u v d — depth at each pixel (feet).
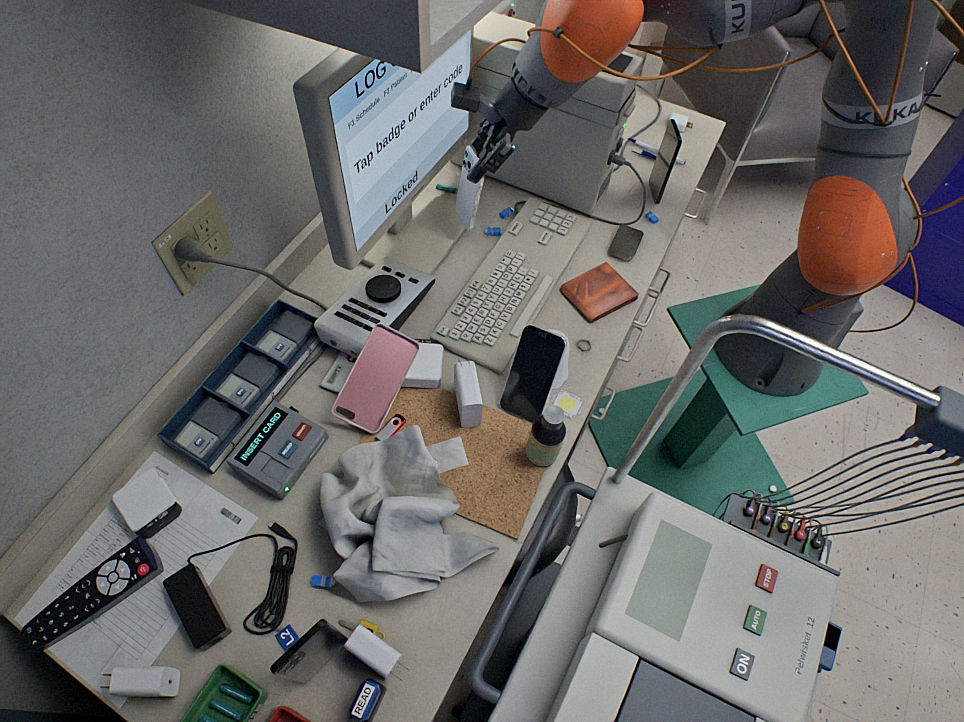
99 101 1.993
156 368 2.862
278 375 3.159
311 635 2.001
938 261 6.292
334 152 2.514
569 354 3.300
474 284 3.457
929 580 5.002
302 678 2.277
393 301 3.250
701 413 4.875
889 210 2.721
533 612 4.367
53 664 2.992
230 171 2.751
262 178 2.979
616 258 3.700
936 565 5.076
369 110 2.604
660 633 2.177
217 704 2.275
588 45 2.556
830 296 3.403
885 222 2.742
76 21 1.785
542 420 2.623
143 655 2.398
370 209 3.007
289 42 2.713
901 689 4.509
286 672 2.029
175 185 2.486
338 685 2.377
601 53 2.589
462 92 2.918
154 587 2.554
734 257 7.051
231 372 3.160
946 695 4.474
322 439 2.904
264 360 3.129
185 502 2.773
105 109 2.029
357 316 3.165
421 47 1.674
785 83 6.362
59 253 2.112
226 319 3.119
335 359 3.236
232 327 3.176
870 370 1.542
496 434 3.004
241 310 3.185
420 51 1.680
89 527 2.684
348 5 1.669
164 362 2.898
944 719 4.373
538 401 2.992
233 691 2.305
